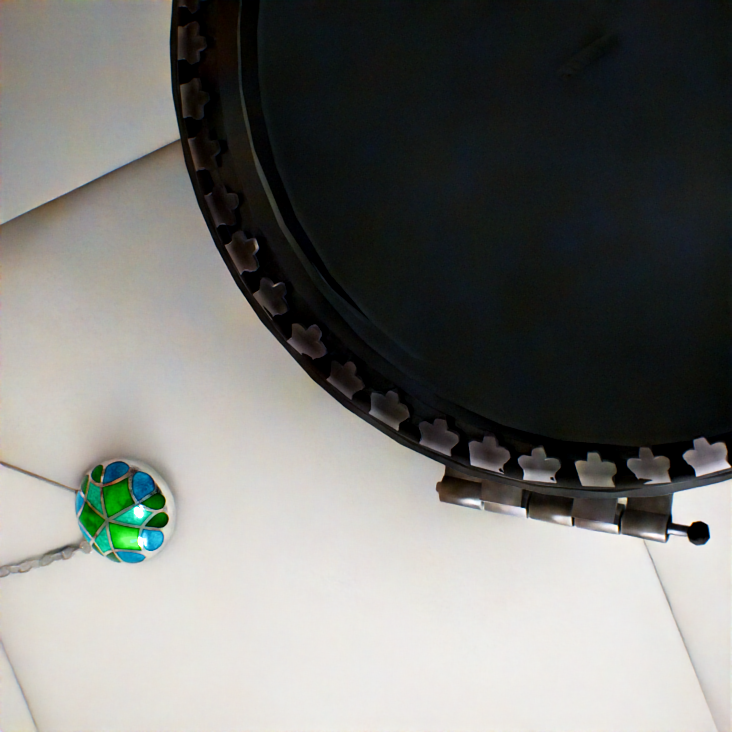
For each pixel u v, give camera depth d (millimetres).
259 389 308
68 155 314
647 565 288
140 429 317
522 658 298
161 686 323
